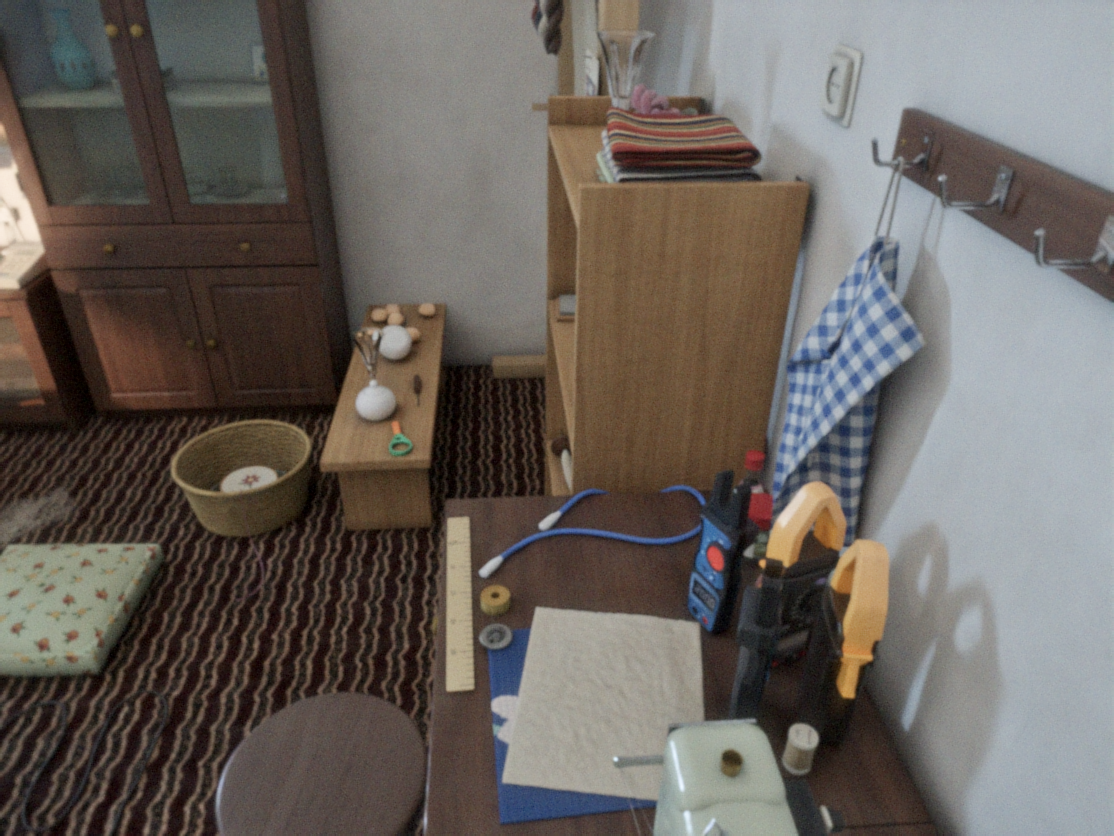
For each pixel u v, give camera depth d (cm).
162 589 207.7
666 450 122.3
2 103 219.8
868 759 81.6
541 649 92.9
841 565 77.5
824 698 79.3
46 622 184.0
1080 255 55.6
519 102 266.0
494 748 82.1
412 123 266.9
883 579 72.1
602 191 100.9
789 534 80.8
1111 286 52.9
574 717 85.1
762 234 105.5
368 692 180.8
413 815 109.3
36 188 232.0
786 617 86.4
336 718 121.9
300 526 230.0
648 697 87.3
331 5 247.1
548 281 170.8
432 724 84.5
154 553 210.1
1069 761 60.3
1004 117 65.8
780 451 95.7
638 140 107.9
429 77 259.9
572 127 152.7
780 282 109.3
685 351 113.7
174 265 246.9
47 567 198.0
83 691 180.0
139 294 250.8
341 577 212.4
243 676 184.2
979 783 72.0
